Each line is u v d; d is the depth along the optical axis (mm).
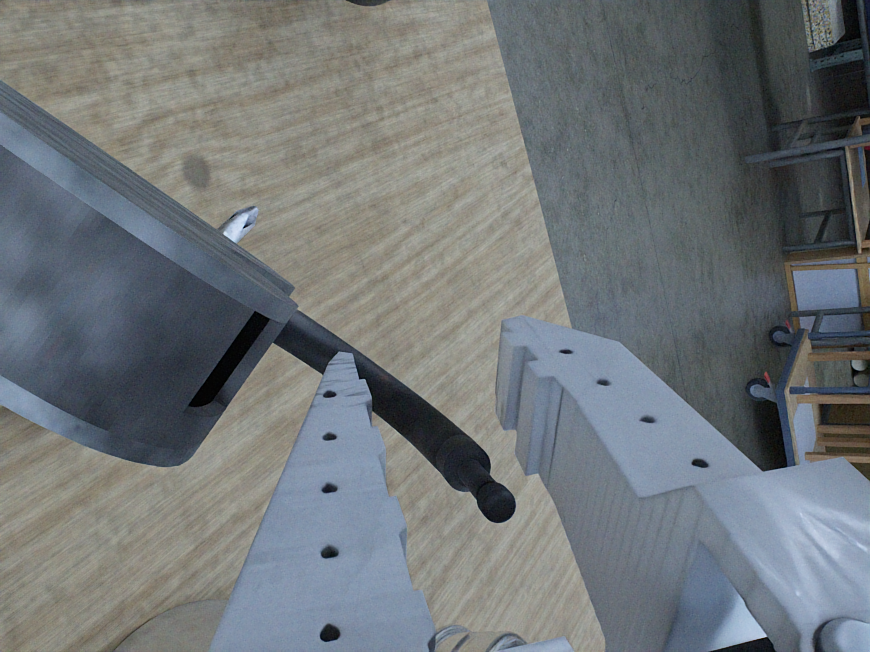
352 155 293
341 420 94
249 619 65
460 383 344
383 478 84
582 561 97
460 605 334
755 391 3782
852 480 68
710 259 3438
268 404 251
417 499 314
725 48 3908
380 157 306
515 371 114
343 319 283
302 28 274
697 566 69
